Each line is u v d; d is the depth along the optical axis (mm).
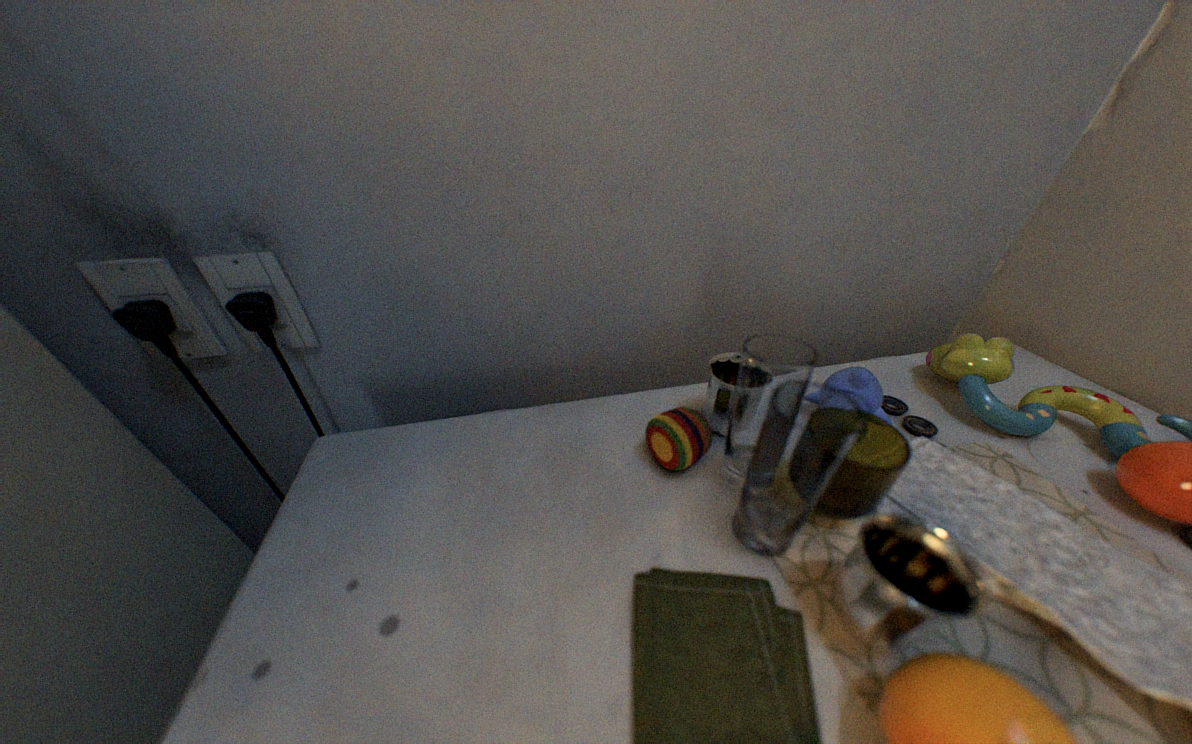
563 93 390
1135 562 309
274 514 636
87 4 292
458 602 295
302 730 235
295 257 422
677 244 514
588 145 422
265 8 313
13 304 391
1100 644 260
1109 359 554
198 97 334
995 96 491
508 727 237
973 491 368
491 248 463
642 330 583
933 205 568
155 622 441
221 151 358
